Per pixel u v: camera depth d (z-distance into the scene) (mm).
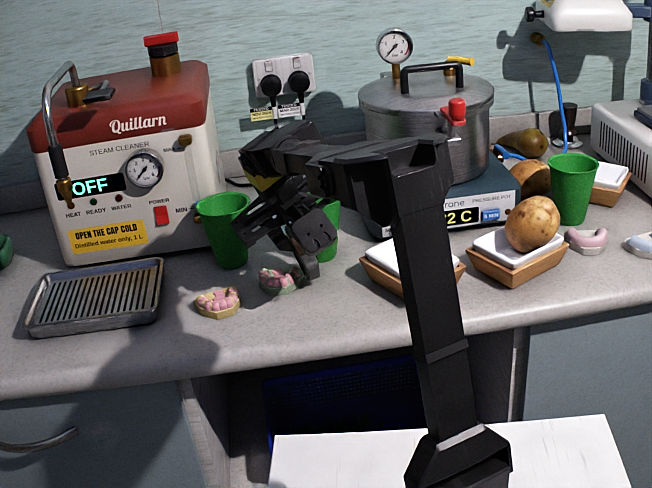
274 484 829
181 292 1071
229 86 1361
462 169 1118
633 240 1030
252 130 1411
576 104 1392
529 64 1408
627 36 1397
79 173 1073
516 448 838
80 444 996
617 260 1028
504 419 1116
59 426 975
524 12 1352
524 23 1363
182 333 976
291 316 988
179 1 1267
